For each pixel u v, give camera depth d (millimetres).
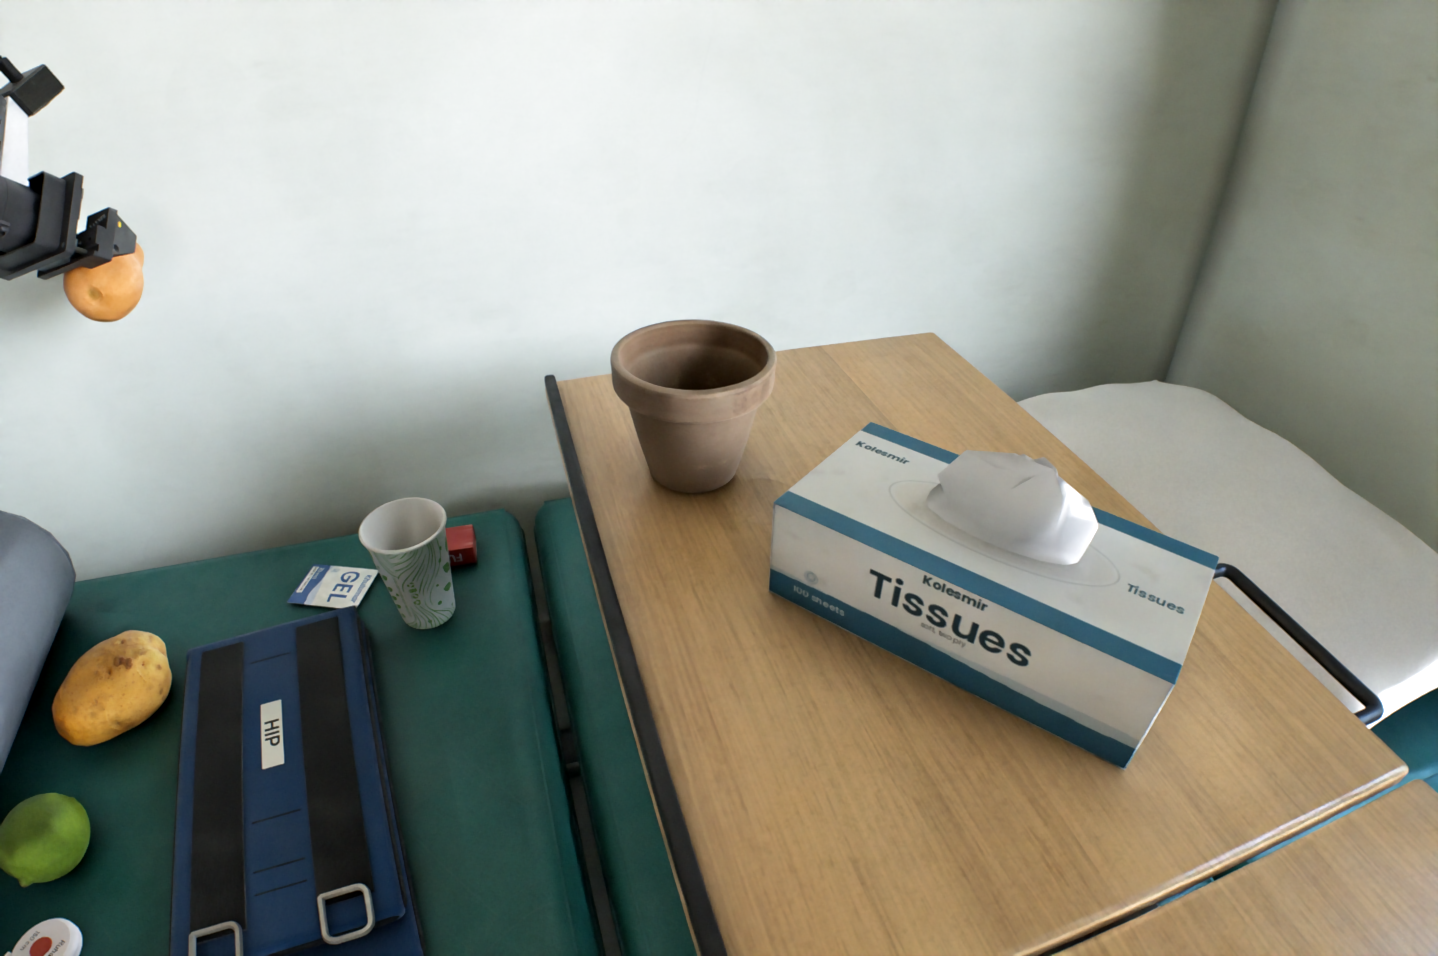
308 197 730
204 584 785
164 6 596
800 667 443
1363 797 359
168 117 647
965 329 1052
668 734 406
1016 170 930
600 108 763
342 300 800
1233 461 733
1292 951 295
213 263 736
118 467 824
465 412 919
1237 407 1090
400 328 837
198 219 707
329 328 813
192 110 651
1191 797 363
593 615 757
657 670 442
